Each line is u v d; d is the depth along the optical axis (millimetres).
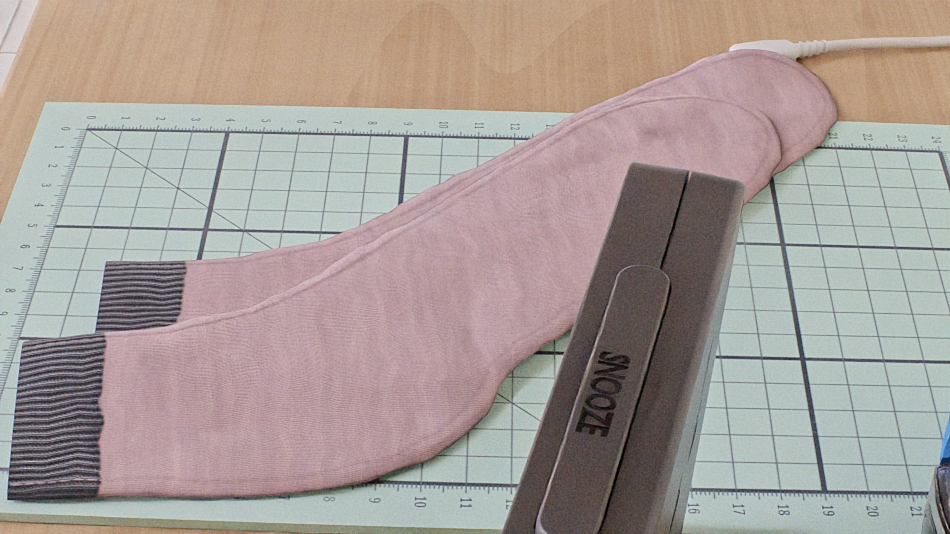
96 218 550
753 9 658
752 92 608
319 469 466
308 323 507
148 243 541
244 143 581
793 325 517
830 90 617
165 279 524
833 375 501
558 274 525
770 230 551
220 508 458
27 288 524
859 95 616
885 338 513
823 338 513
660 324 352
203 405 482
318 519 456
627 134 581
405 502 461
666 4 659
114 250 538
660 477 321
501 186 558
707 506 462
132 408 480
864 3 664
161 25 642
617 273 363
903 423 486
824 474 471
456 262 529
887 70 628
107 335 502
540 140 582
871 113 607
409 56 629
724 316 519
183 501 460
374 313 511
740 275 534
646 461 324
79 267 532
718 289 362
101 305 515
